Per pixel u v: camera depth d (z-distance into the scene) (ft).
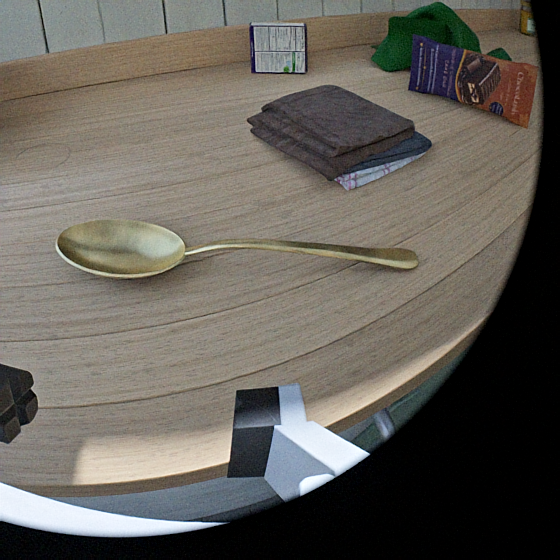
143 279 0.717
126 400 0.461
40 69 1.893
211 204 0.914
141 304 0.655
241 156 1.100
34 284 0.736
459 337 0.348
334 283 0.589
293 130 1.037
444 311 0.416
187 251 0.694
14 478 0.323
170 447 0.368
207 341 0.547
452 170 0.765
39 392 0.483
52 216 0.964
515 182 0.598
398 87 1.353
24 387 0.247
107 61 1.911
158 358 0.532
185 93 1.658
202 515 1.238
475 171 0.719
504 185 0.613
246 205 0.882
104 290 0.702
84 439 0.395
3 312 0.663
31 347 0.577
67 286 0.723
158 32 1.935
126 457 0.360
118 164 1.173
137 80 1.925
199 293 0.656
